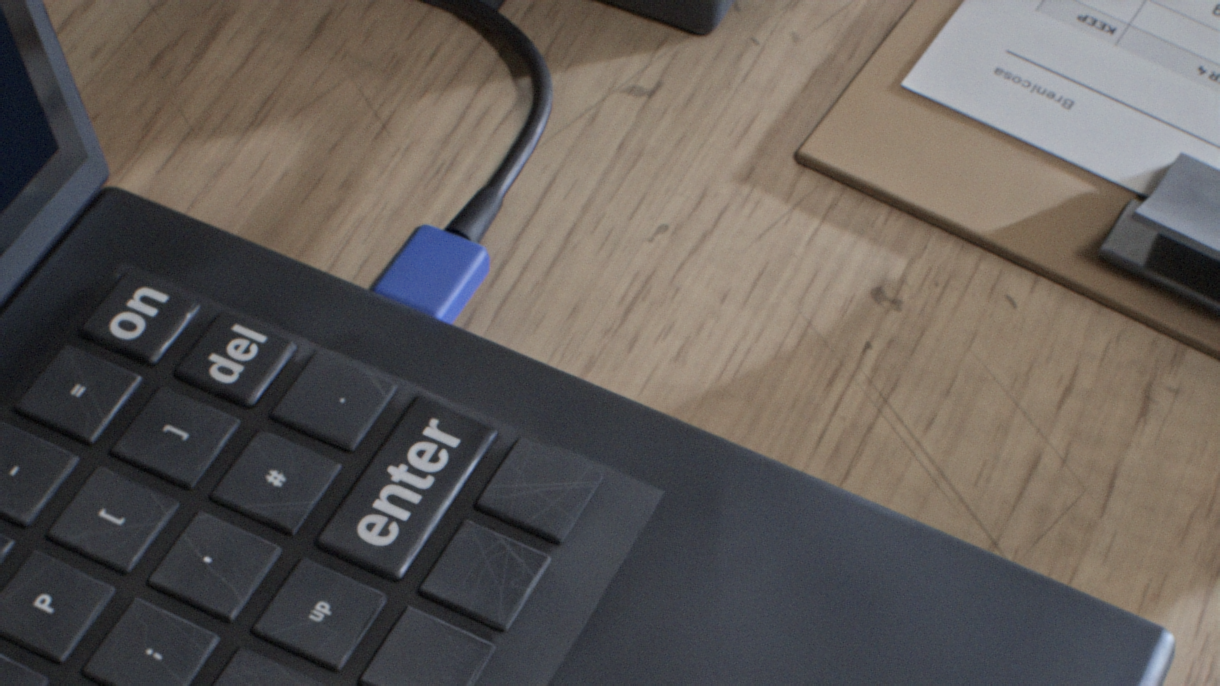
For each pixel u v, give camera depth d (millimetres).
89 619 380
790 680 387
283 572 390
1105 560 429
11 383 407
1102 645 396
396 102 477
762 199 471
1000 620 397
